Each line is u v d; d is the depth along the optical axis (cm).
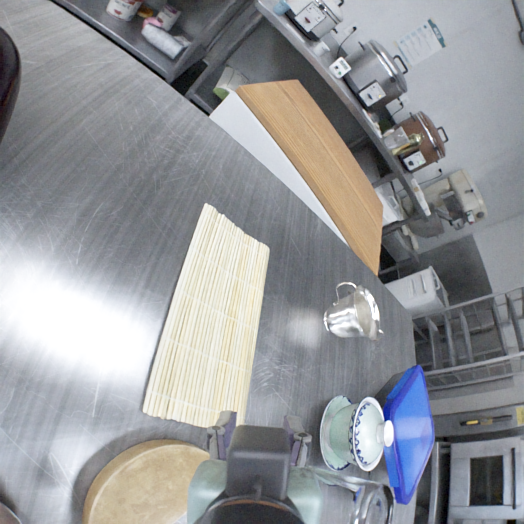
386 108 185.0
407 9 123.8
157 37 124.2
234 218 37.4
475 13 107.9
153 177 30.1
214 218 33.2
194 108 39.8
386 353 57.9
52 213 20.9
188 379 23.9
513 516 77.1
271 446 8.6
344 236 85.1
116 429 18.7
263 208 42.8
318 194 80.6
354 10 134.8
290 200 49.6
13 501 11.1
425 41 137.1
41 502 12.4
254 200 41.9
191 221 32.0
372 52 124.9
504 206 224.3
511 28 103.9
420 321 242.9
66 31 26.5
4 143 18.8
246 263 34.8
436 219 204.8
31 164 20.4
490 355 194.2
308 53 110.6
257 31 160.2
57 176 22.1
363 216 100.4
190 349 25.3
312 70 177.5
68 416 16.7
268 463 8.0
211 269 30.6
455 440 179.2
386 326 62.5
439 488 124.2
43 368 16.7
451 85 155.8
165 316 25.7
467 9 108.1
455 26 120.8
